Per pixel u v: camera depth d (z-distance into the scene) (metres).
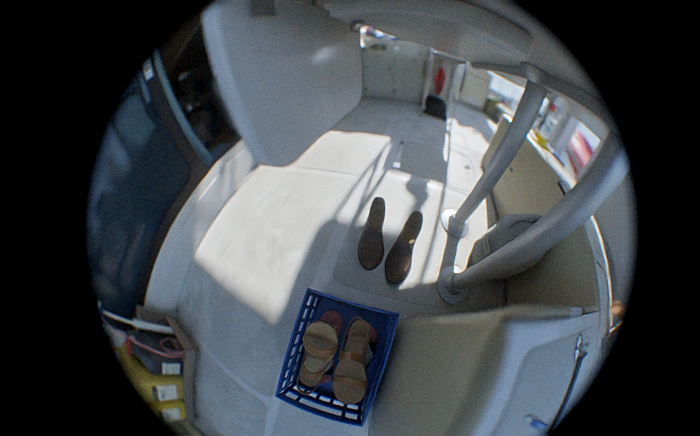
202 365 0.287
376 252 0.552
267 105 0.120
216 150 1.228
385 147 0.957
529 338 0.065
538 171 0.346
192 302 0.445
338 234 0.637
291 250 0.602
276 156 0.172
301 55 0.112
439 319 0.225
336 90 0.235
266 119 0.130
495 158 0.324
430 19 0.053
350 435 0.225
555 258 0.242
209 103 1.958
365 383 0.268
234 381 0.296
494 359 0.067
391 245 0.607
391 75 1.364
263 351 0.395
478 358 0.079
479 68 0.315
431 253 0.585
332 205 0.710
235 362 0.347
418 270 0.554
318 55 0.137
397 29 0.180
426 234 0.628
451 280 0.480
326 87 0.202
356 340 0.376
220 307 0.460
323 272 0.560
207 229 0.658
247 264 0.568
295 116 0.173
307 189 0.768
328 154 0.923
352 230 0.643
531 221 0.284
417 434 0.062
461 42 0.150
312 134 0.229
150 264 0.269
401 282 0.535
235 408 0.211
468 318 0.149
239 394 0.265
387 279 0.526
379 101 1.596
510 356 0.063
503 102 1.596
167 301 0.347
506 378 0.052
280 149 0.174
